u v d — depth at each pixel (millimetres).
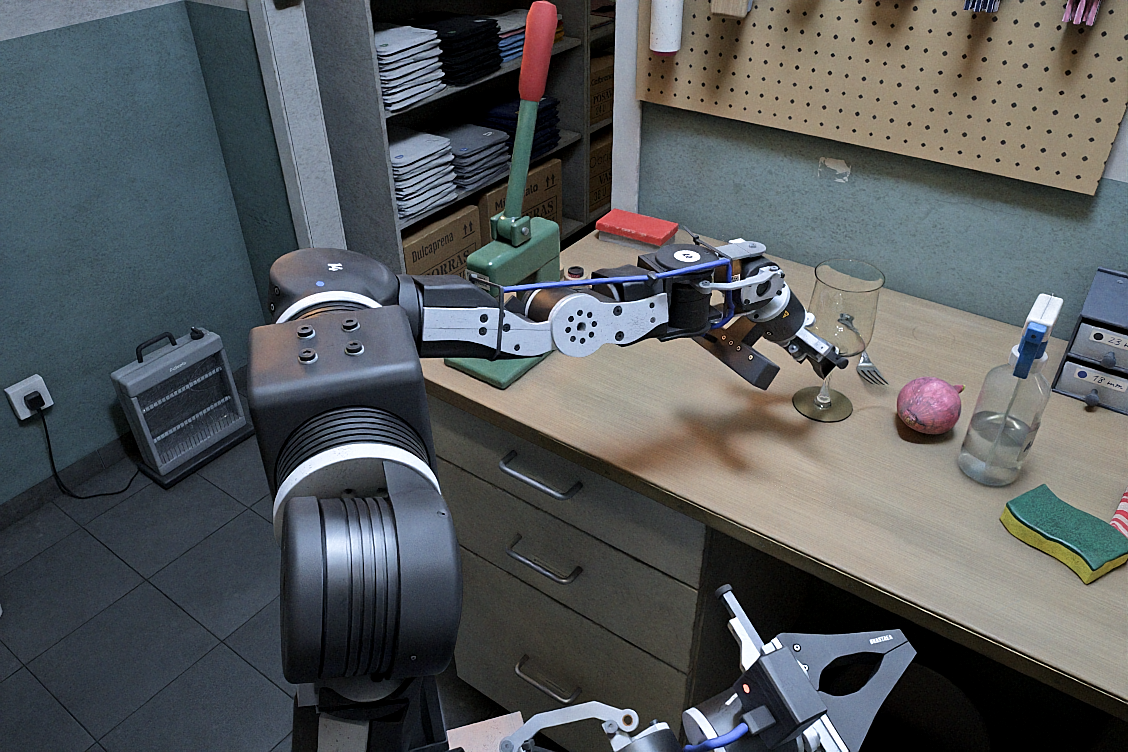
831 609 1735
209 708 1705
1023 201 1136
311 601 415
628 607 1167
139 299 2229
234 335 2525
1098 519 865
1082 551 830
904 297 1291
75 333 2115
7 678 1765
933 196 1206
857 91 1181
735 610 576
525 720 1545
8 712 1699
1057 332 1193
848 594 1686
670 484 958
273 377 524
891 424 1040
